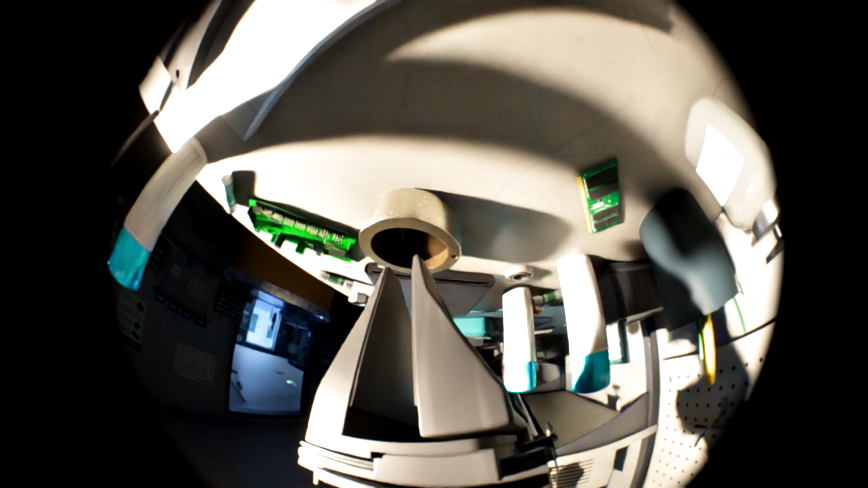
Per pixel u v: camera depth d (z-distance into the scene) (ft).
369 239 0.394
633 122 0.176
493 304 1.014
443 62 0.179
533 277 0.698
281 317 16.723
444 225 0.359
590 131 0.224
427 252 0.488
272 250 1.780
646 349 0.652
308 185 0.370
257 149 0.267
